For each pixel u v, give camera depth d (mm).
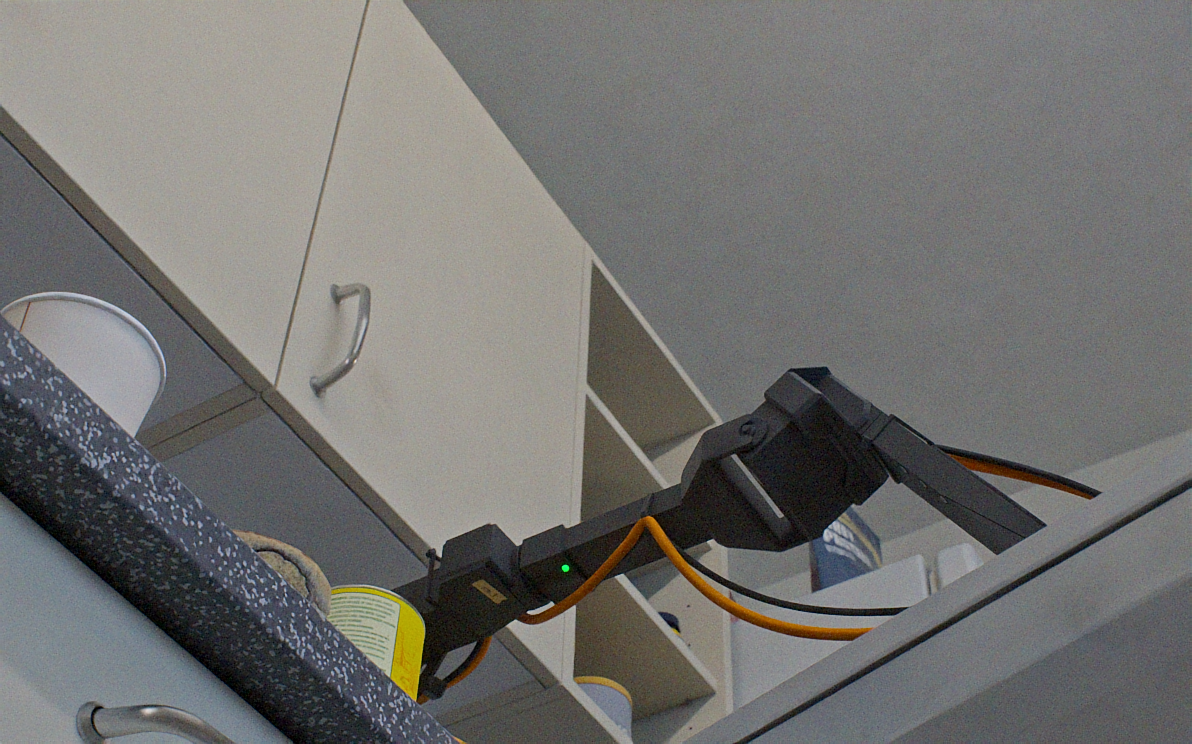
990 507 1003
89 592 791
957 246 2650
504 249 2035
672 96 2483
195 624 830
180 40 1567
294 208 1634
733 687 2169
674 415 2462
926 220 2619
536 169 2573
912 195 2588
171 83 1526
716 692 2129
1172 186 2567
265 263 1551
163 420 1516
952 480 1033
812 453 1128
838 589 2183
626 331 2360
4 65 1325
